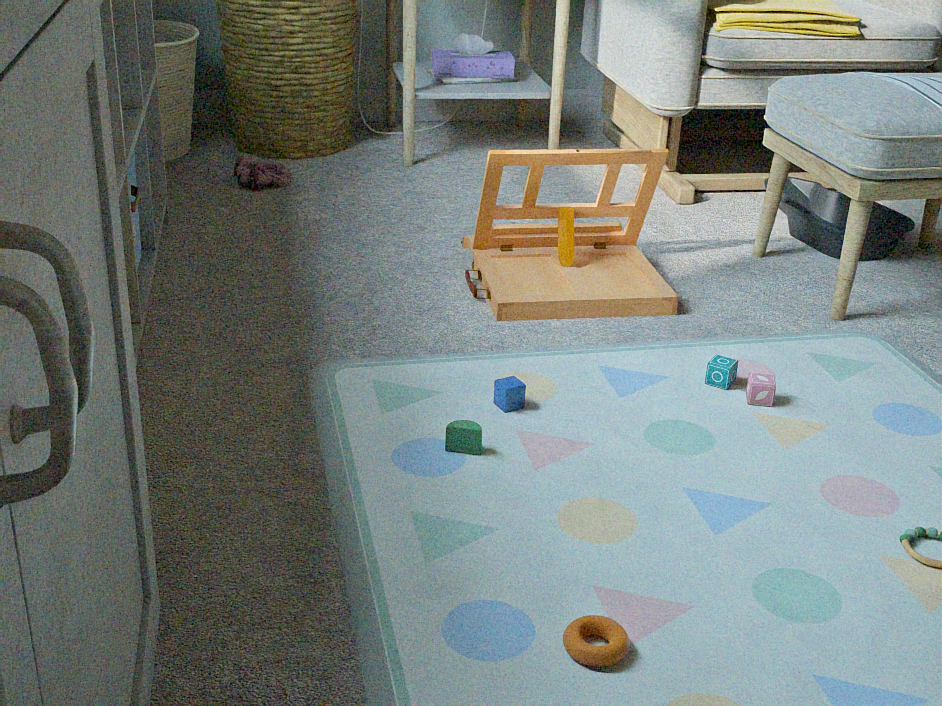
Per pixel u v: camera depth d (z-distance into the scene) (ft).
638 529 4.802
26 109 1.967
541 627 4.205
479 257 7.340
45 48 2.169
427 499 4.945
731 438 5.532
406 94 9.229
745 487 5.134
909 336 6.776
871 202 6.656
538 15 10.671
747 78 8.357
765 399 5.820
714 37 8.141
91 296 2.764
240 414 5.610
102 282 2.960
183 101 9.273
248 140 9.595
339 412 5.613
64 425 1.548
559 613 4.282
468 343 6.449
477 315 6.805
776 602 4.392
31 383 2.025
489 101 10.901
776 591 4.454
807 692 3.946
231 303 6.823
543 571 4.513
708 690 3.937
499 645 4.106
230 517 4.810
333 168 9.380
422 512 4.854
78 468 2.473
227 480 5.068
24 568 1.792
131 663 3.196
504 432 5.499
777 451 5.436
